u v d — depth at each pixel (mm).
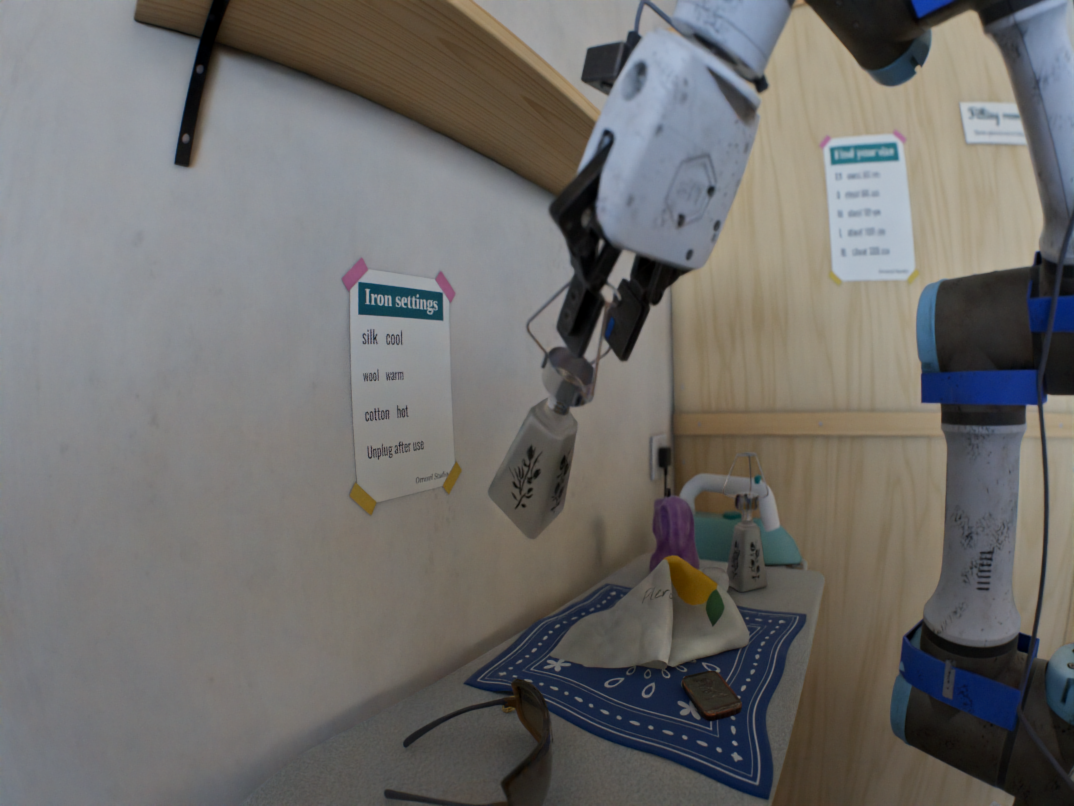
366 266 446
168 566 258
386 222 467
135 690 213
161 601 249
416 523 517
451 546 566
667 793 314
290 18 272
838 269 973
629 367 998
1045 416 714
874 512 957
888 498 938
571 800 309
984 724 233
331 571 413
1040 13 120
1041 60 135
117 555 214
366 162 434
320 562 402
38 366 147
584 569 844
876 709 951
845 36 228
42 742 117
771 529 853
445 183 541
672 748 364
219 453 308
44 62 98
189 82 239
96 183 177
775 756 340
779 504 1080
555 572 765
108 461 210
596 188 243
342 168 408
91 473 195
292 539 375
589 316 289
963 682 252
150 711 223
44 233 139
